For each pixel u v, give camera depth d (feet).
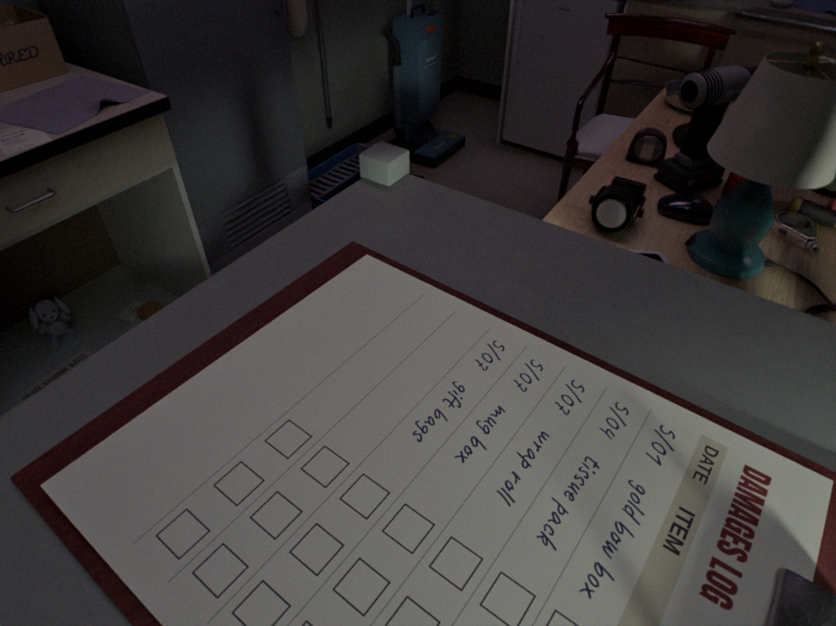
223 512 0.746
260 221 6.719
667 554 0.713
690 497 0.774
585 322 1.060
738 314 1.083
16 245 5.813
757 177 2.332
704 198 3.134
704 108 3.093
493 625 0.648
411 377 0.935
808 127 2.180
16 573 0.691
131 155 4.471
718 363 0.984
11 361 5.706
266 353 0.967
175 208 5.318
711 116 3.107
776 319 1.073
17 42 4.437
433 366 0.954
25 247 5.902
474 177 9.463
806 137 2.199
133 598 0.664
